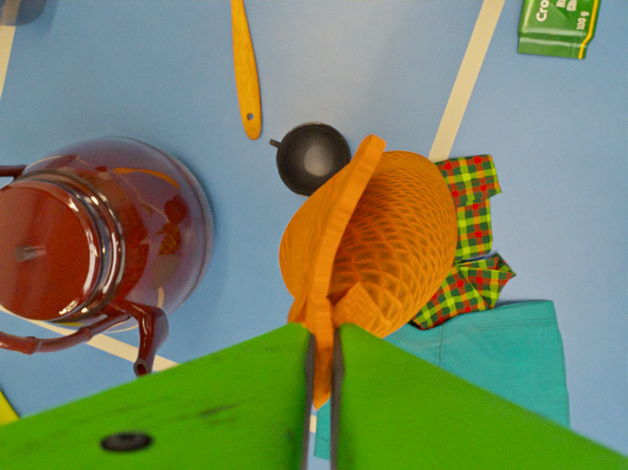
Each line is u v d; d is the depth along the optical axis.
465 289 0.542
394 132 0.566
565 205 0.543
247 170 0.600
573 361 0.558
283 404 0.061
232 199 0.607
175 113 0.608
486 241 0.550
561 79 0.530
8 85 0.644
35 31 0.629
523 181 0.547
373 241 0.186
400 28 0.553
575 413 0.564
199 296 0.629
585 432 0.564
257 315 0.618
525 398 0.568
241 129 0.596
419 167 0.352
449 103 0.552
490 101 0.545
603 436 0.561
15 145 0.651
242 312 0.621
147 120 0.616
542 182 0.544
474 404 0.063
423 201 0.258
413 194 0.265
